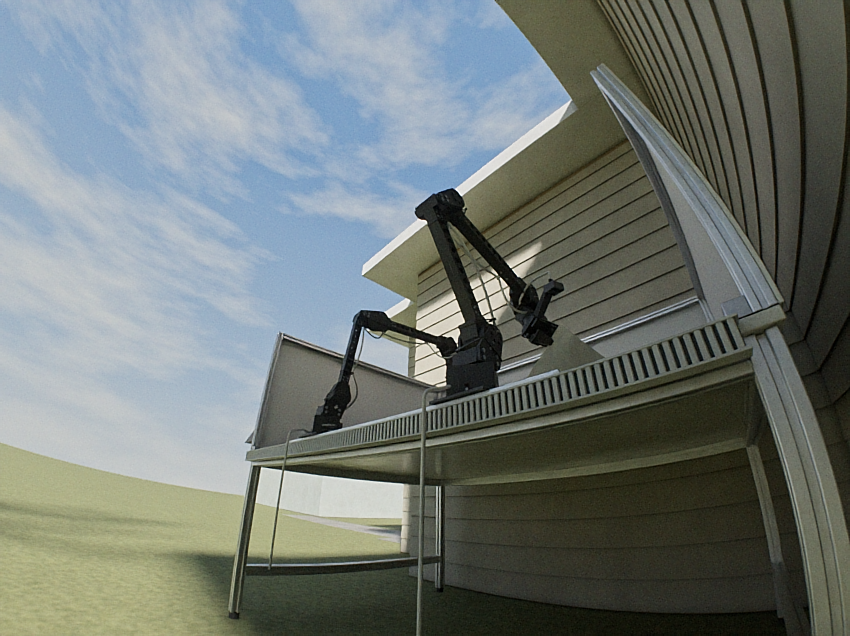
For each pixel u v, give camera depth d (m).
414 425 0.624
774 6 0.325
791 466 0.224
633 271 1.773
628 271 1.799
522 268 2.473
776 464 0.960
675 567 1.095
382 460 1.216
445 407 0.576
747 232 1.287
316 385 1.827
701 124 1.144
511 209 2.768
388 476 1.850
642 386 0.357
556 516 1.608
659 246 1.682
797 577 0.735
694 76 0.880
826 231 0.557
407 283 3.762
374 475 1.792
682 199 0.636
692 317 1.343
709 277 0.814
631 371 0.359
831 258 0.592
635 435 0.786
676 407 0.551
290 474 10.685
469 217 2.874
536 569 1.558
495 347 0.701
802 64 0.359
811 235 0.654
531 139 2.223
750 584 0.853
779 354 0.265
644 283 1.701
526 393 0.463
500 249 2.740
